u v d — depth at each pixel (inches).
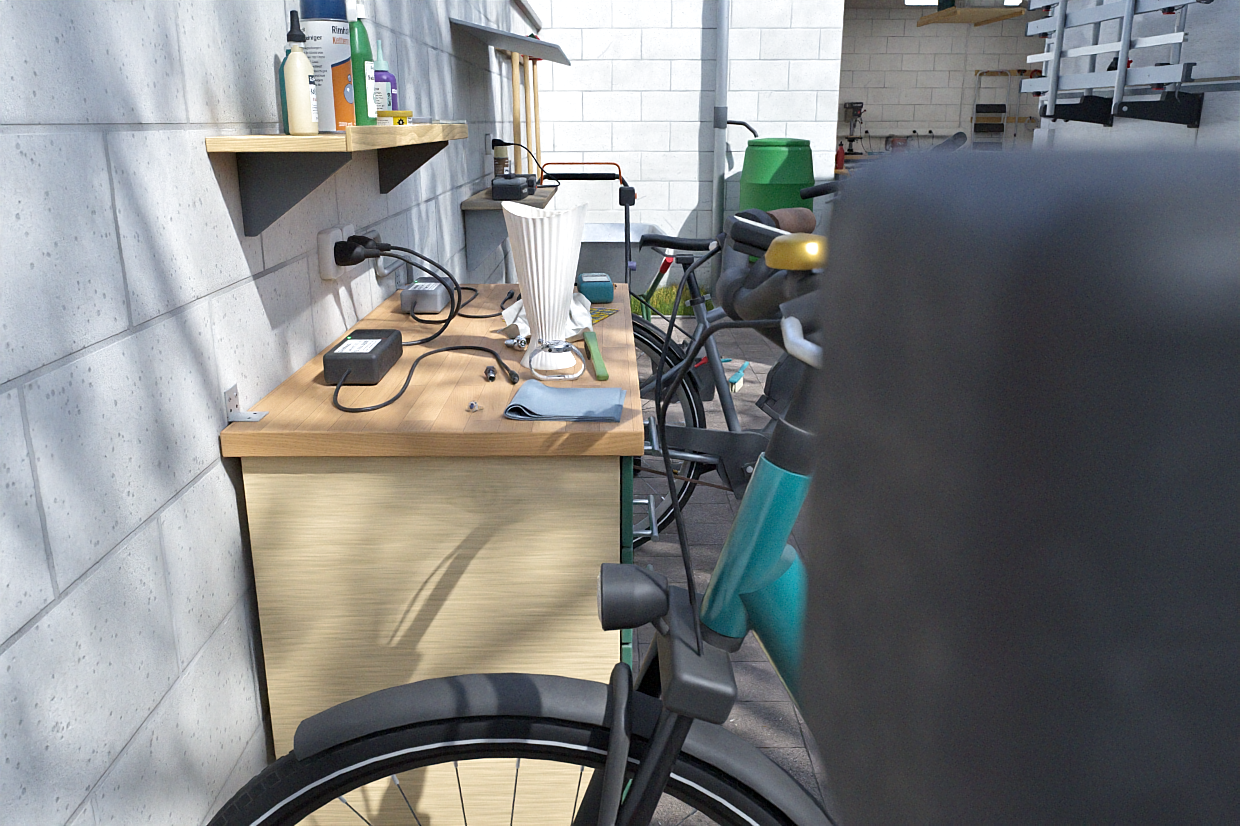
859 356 3.33
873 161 3.64
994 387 2.22
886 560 3.01
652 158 266.49
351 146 46.31
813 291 22.78
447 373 58.26
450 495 49.19
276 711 52.65
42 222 32.96
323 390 54.62
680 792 34.66
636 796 31.85
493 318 74.46
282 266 57.21
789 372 105.68
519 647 51.63
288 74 47.18
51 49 33.49
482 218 128.39
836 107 262.95
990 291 2.22
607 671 52.06
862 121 481.91
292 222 59.03
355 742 33.71
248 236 51.22
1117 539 2.09
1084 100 183.23
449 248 116.75
